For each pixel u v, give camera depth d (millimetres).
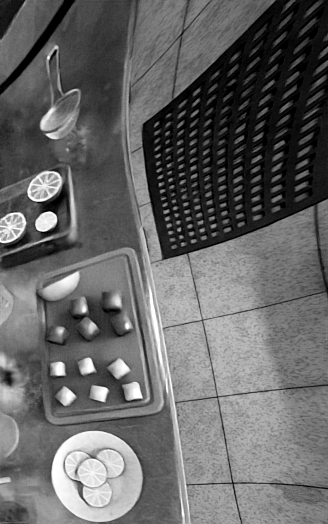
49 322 622
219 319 1196
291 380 1063
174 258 1320
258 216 1210
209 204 1290
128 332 545
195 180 1337
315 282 1099
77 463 543
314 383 1042
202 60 1448
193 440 1165
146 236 1396
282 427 1049
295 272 1124
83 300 571
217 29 1450
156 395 505
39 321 633
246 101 1332
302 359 1064
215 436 1133
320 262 1109
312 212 1153
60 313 614
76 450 552
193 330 1235
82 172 667
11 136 790
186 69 1471
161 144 1441
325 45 1274
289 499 1014
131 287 559
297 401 1047
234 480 1079
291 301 1109
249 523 1041
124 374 527
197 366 1205
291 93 1273
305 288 1104
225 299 1198
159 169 1426
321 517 989
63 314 611
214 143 1338
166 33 1551
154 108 1500
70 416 566
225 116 1350
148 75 1550
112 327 560
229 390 1138
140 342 534
